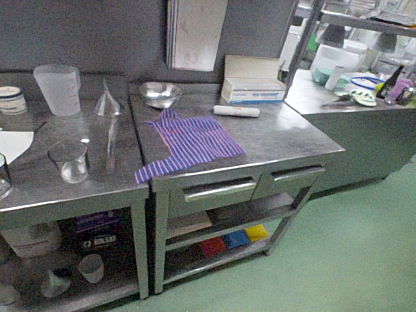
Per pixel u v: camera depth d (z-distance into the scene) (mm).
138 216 681
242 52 1066
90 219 1196
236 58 1061
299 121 1027
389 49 1440
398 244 1696
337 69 1423
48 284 946
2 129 681
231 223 1003
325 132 1288
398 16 1252
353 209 1919
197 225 960
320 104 1252
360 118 1334
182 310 1132
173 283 1226
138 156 685
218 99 1073
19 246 986
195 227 952
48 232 1036
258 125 930
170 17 827
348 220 1808
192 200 675
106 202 576
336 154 881
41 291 957
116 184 584
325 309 1246
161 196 661
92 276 959
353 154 1611
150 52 913
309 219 1750
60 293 962
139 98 948
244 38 1025
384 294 1369
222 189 703
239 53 1064
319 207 1872
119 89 936
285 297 1262
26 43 749
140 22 833
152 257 1162
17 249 998
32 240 986
